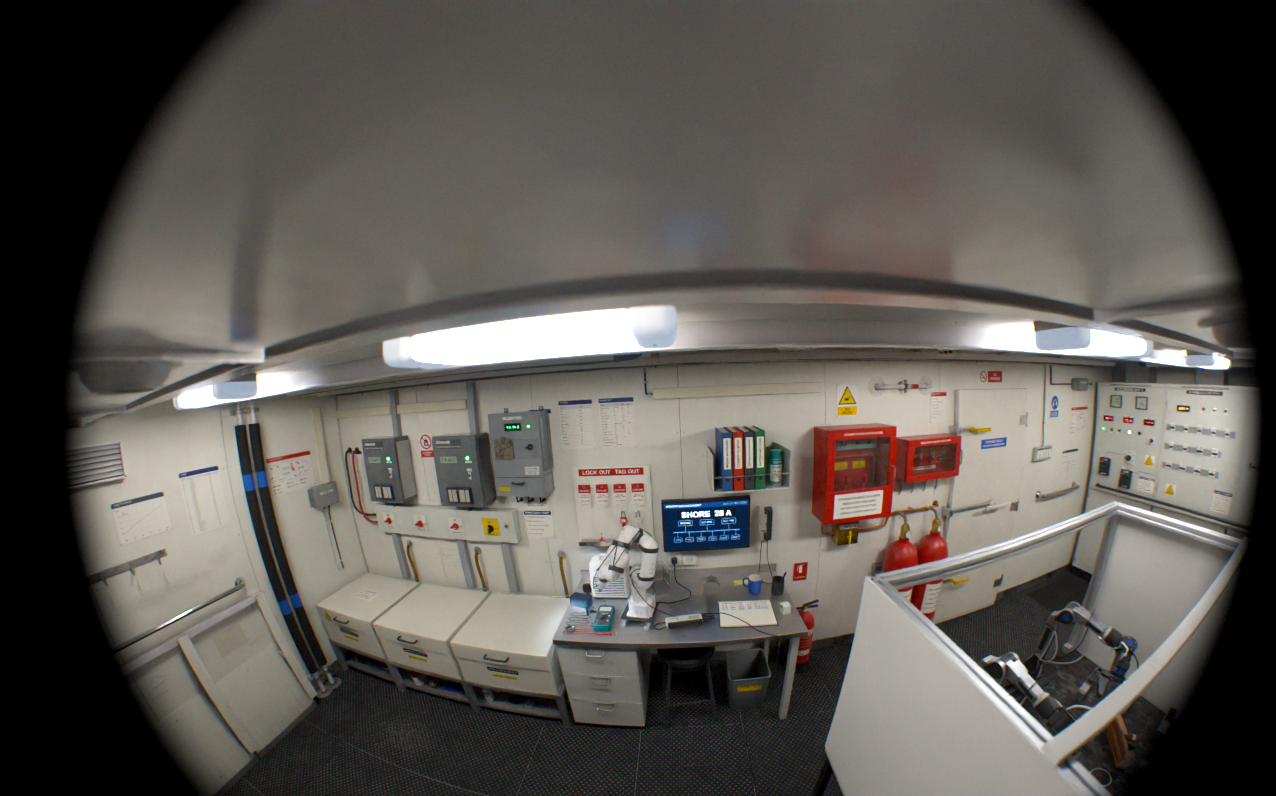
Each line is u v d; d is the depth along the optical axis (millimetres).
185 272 76
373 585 1958
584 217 145
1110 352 590
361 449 2078
